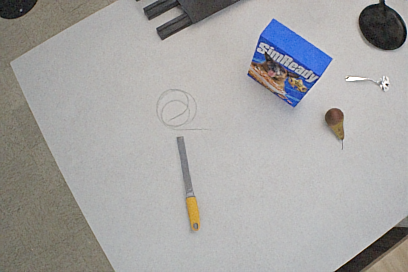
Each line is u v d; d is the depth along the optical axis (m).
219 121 1.257
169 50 1.316
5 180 2.086
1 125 2.165
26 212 2.045
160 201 1.193
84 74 1.292
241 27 1.340
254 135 1.247
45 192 2.075
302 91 1.120
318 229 1.176
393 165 1.228
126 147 1.233
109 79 1.288
